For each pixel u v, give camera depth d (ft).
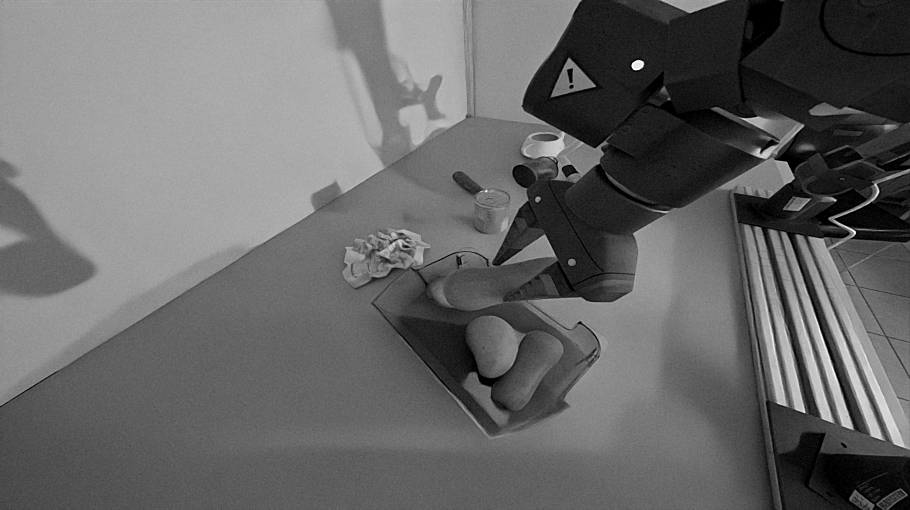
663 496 1.056
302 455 1.182
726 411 1.255
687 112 0.426
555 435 1.208
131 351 1.551
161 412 1.320
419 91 3.005
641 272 1.857
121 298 1.585
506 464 1.140
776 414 1.151
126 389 1.402
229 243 1.966
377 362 1.465
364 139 2.625
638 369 1.400
